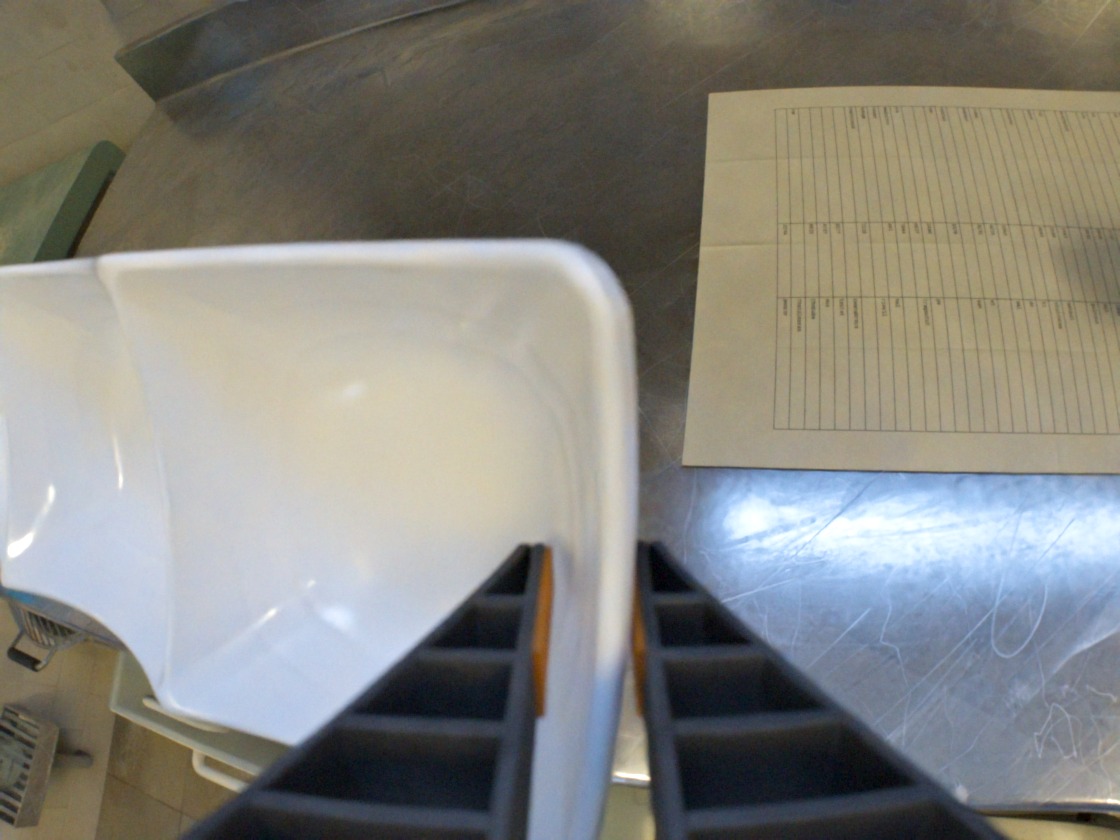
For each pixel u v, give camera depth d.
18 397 0.158
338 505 0.138
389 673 0.079
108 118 0.888
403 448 0.130
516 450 0.119
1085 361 0.343
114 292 0.105
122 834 1.364
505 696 0.084
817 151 0.454
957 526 0.338
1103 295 0.353
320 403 0.131
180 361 0.116
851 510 0.359
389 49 0.671
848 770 0.068
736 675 0.082
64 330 0.159
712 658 0.081
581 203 0.498
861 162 0.440
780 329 0.410
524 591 0.111
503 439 0.120
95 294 0.139
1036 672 0.295
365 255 0.089
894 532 0.348
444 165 0.561
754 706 0.084
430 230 0.534
